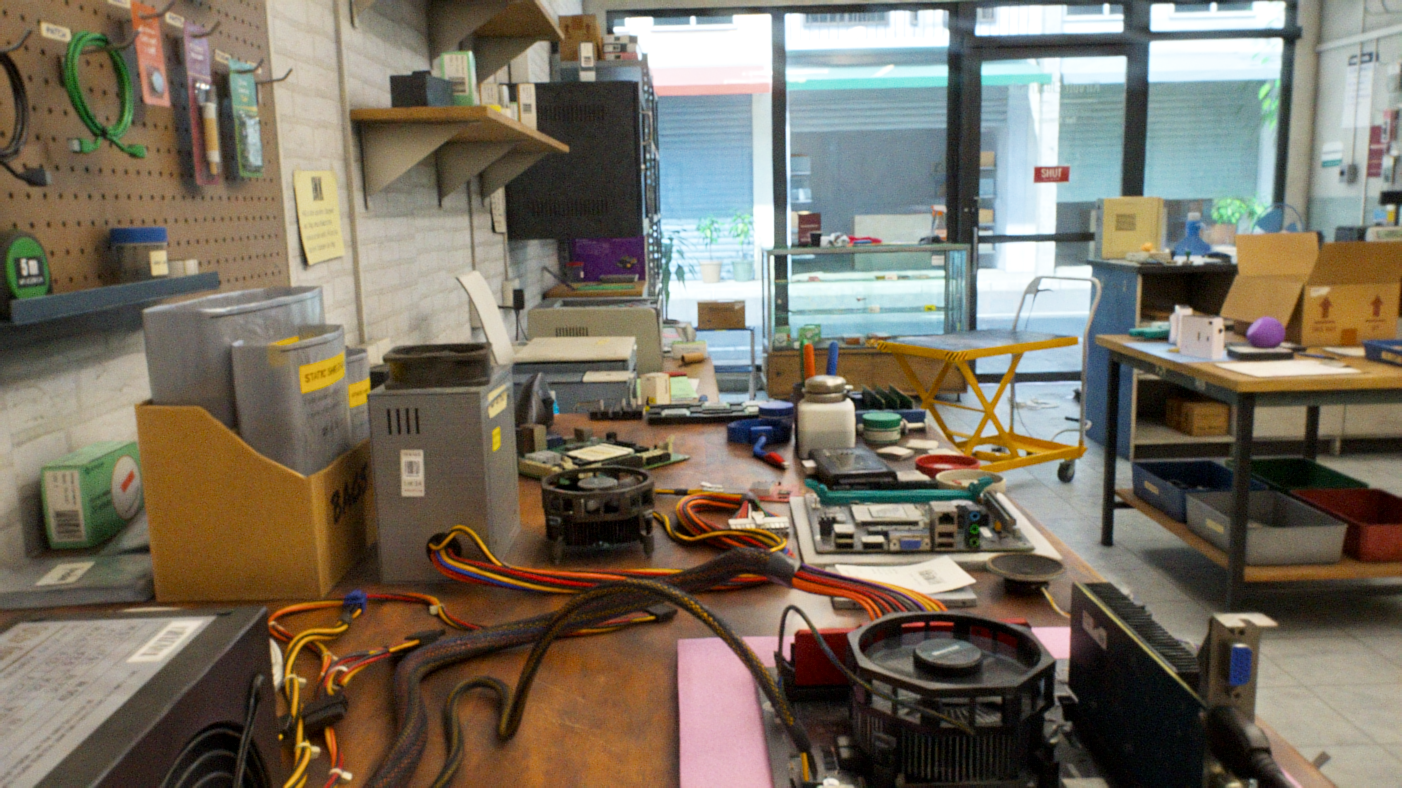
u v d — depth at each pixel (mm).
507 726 569
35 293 870
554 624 524
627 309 2981
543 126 3570
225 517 817
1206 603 3325
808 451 1228
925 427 1351
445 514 846
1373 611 3229
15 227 930
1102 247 5389
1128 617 524
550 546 888
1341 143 6717
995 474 1099
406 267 2321
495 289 3407
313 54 1765
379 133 2014
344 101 1900
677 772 561
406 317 2309
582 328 2989
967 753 498
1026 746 503
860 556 863
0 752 283
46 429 1003
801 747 472
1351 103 6603
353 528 903
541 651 537
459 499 843
